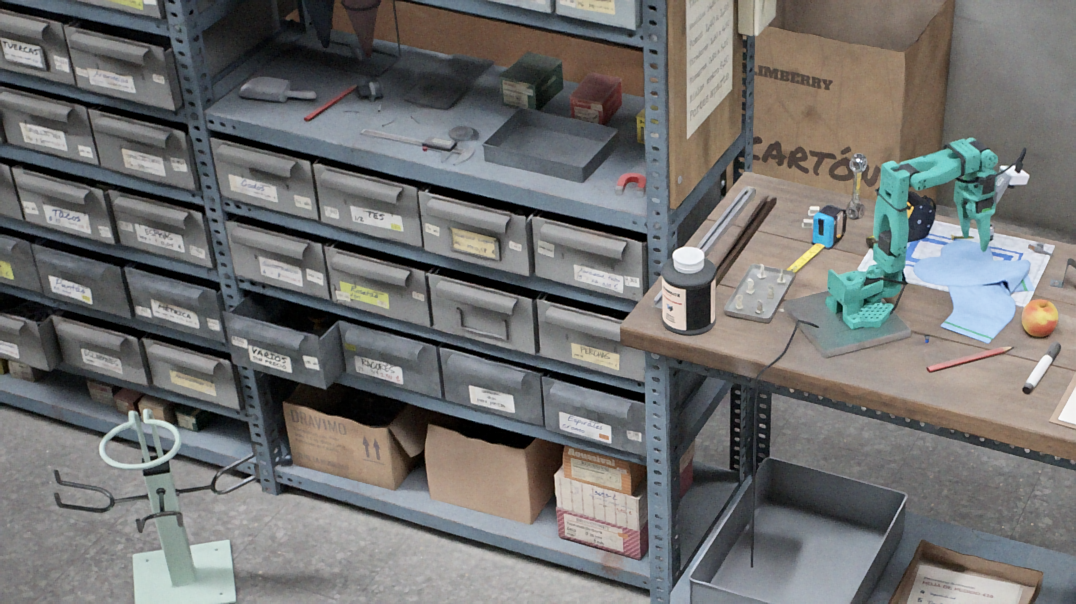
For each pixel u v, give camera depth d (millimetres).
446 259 3529
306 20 3756
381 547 4029
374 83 3552
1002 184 3062
